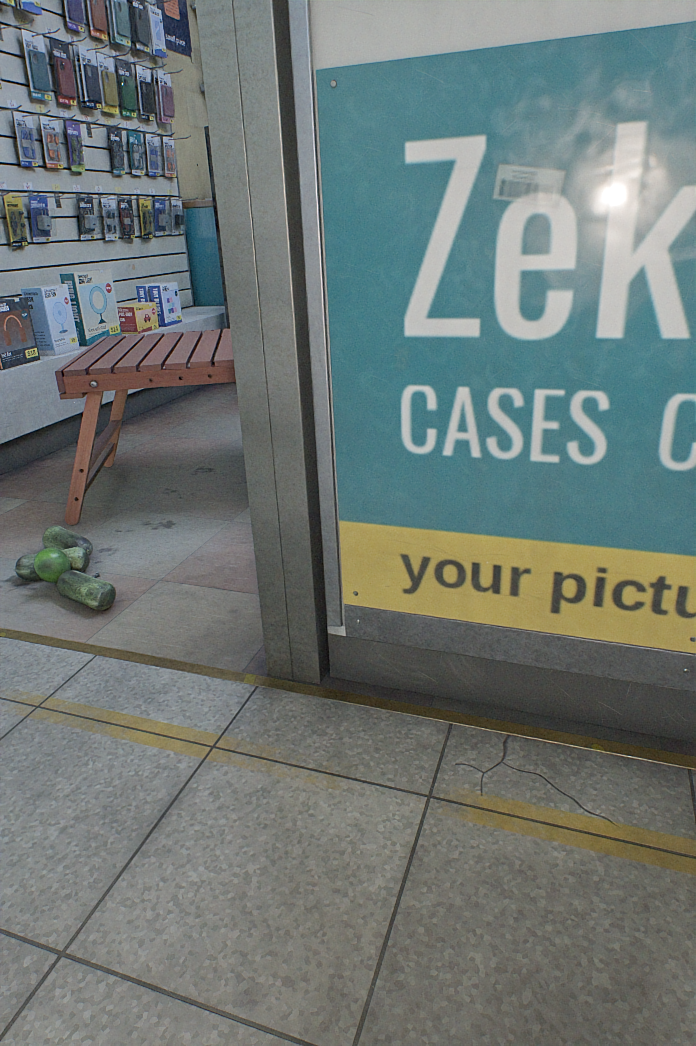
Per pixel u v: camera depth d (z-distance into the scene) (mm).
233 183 790
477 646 945
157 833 799
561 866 734
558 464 806
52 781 883
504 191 714
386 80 711
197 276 3416
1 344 1994
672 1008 599
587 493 808
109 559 1479
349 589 976
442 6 675
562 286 731
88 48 2524
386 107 721
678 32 618
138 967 654
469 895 708
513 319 760
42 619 1259
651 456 768
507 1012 602
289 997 622
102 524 1660
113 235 2796
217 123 770
